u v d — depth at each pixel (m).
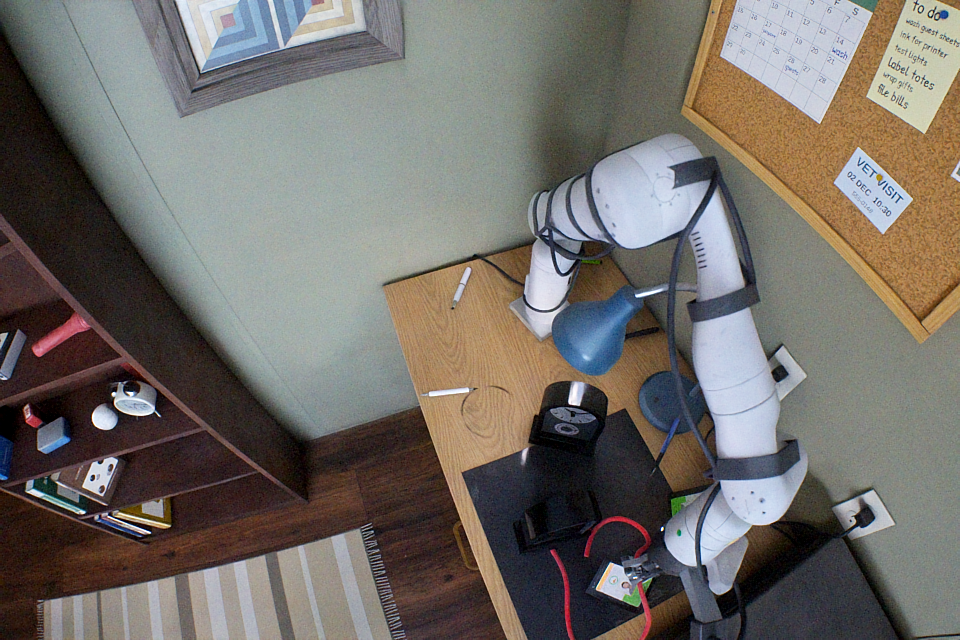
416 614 1.252
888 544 0.505
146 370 0.700
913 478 0.458
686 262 0.883
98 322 0.581
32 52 0.430
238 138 0.702
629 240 0.382
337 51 0.638
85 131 0.560
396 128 0.815
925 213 0.378
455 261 1.170
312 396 1.406
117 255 0.683
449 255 1.144
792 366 0.663
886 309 0.471
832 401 0.595
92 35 0.463
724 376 0.365
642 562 0.533
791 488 0.345
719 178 0.357
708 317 0.373
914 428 0.452
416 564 1.353
